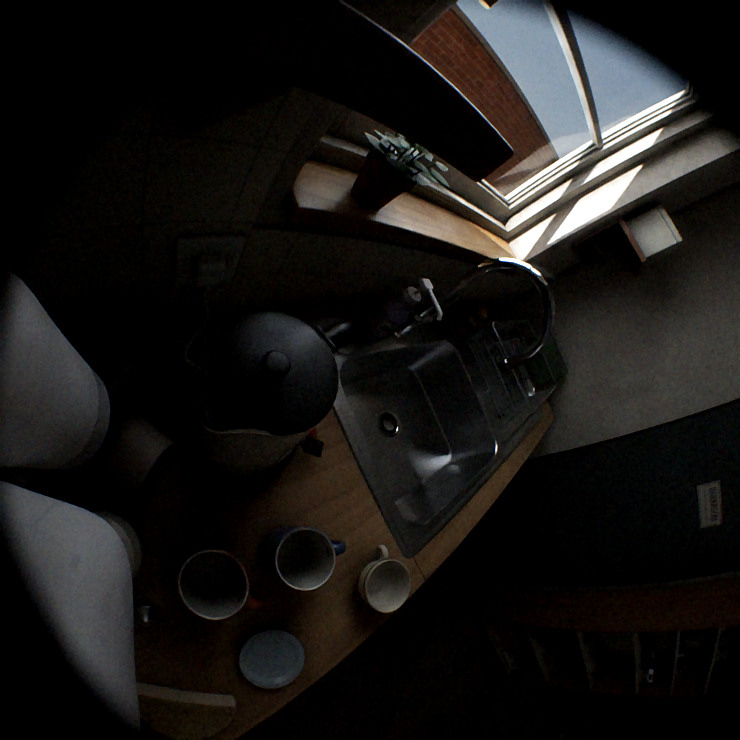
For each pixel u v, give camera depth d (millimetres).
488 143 71
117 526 187
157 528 257
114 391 165
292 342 235
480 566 1925
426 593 1536
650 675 929
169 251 222
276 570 271
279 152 187
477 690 1497
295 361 231
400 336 668
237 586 271
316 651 331
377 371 780
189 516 292
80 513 58
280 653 293
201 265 245
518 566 1704
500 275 839
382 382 830
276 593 332
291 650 304
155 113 86
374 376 813
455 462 894
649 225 581
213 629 255
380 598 417
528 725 1694
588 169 539
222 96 53
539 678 1477
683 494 939
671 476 972
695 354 798
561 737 1565
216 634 254
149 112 82
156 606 218
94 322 203
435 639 1453
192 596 227
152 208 161
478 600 1803
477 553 1918
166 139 111
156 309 290
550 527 1476
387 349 635
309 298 506
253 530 345
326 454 463
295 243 336
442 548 569
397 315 533
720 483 803
